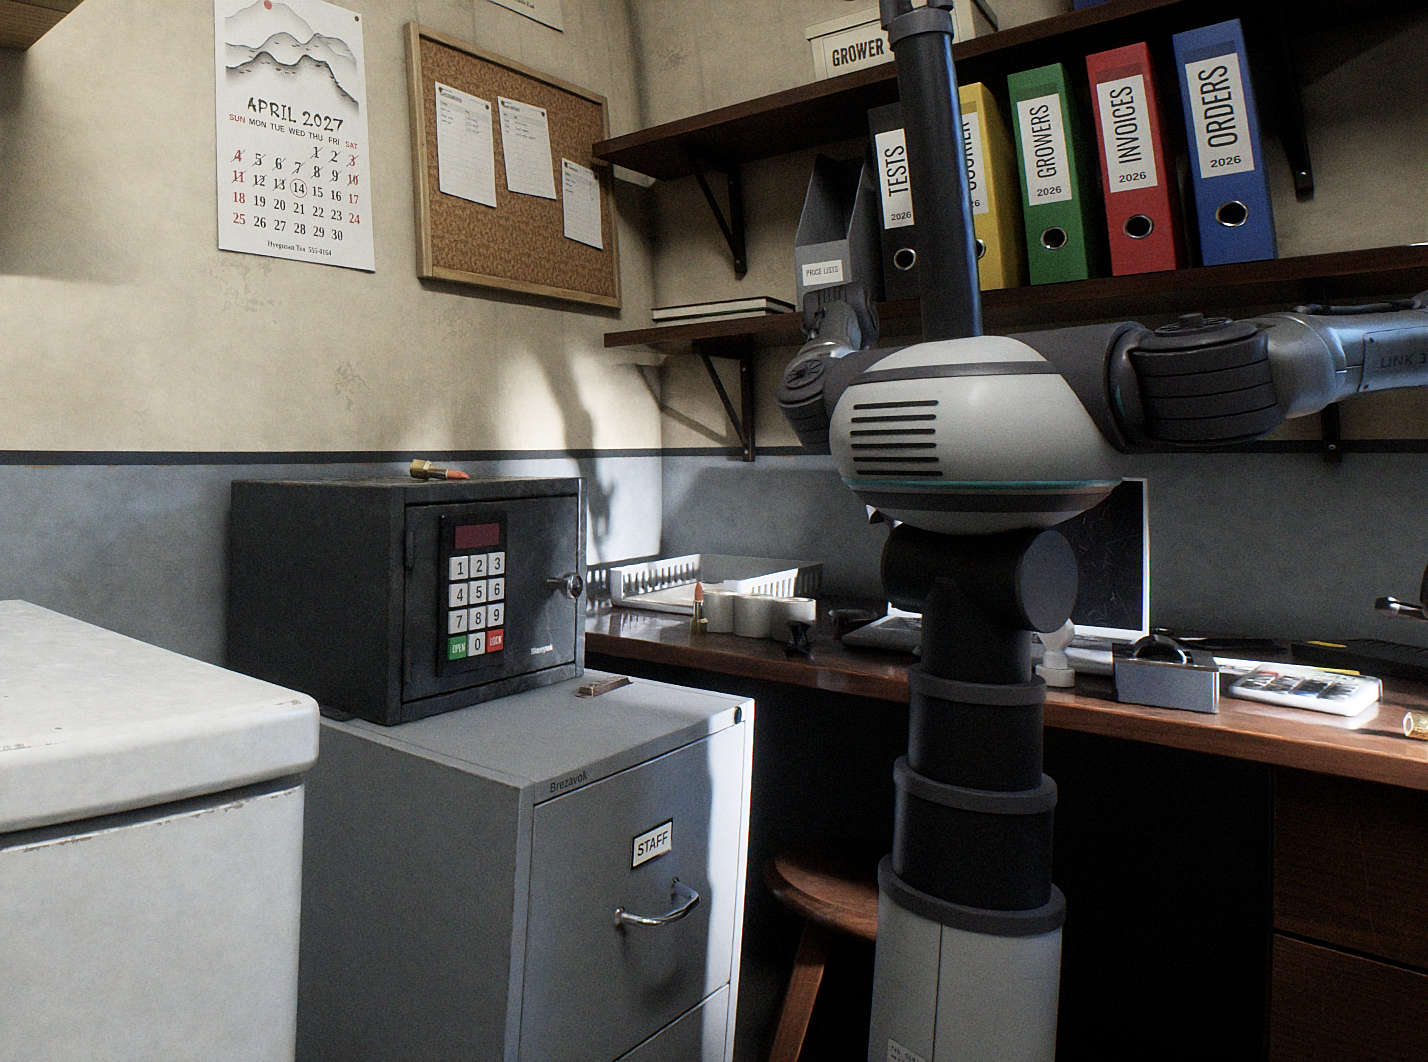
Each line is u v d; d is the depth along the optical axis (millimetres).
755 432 1738
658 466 1914
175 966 576
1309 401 546
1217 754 718
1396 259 811
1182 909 1091
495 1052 797
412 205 1570
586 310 1807
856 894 1014
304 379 1426
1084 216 1096
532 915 813
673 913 868
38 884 534
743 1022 1414
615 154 1768
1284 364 548
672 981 936
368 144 1526
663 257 1934
